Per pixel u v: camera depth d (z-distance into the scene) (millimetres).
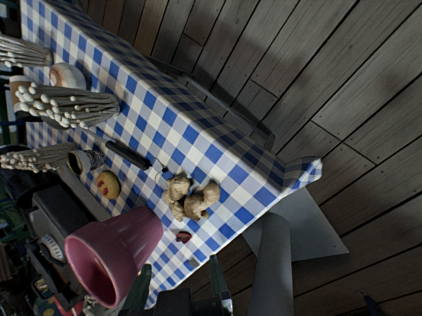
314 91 755
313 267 977
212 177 252
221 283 190
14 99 365
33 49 325
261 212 231
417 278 765
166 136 272
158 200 324
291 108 814
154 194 325
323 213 876
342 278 919
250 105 898
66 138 424
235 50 859
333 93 728
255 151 283
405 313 825
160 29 1018
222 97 955
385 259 807
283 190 222
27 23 367
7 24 1524
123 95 292
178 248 336
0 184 5772
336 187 817
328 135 775
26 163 317
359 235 826
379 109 682
